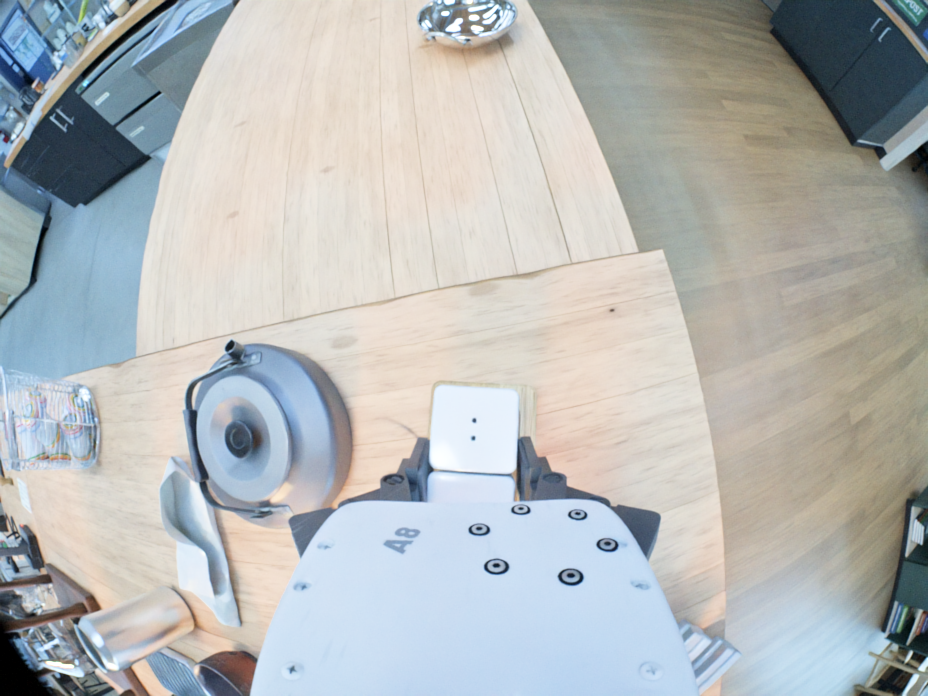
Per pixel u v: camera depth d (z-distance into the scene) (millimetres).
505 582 69
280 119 419
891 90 977
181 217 384
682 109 1493
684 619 228
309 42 466
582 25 1651
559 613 58
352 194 384
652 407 280
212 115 432
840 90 1395
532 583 68
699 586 237
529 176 388
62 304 1249
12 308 1239
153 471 254
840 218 1373
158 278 361
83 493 231
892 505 974
